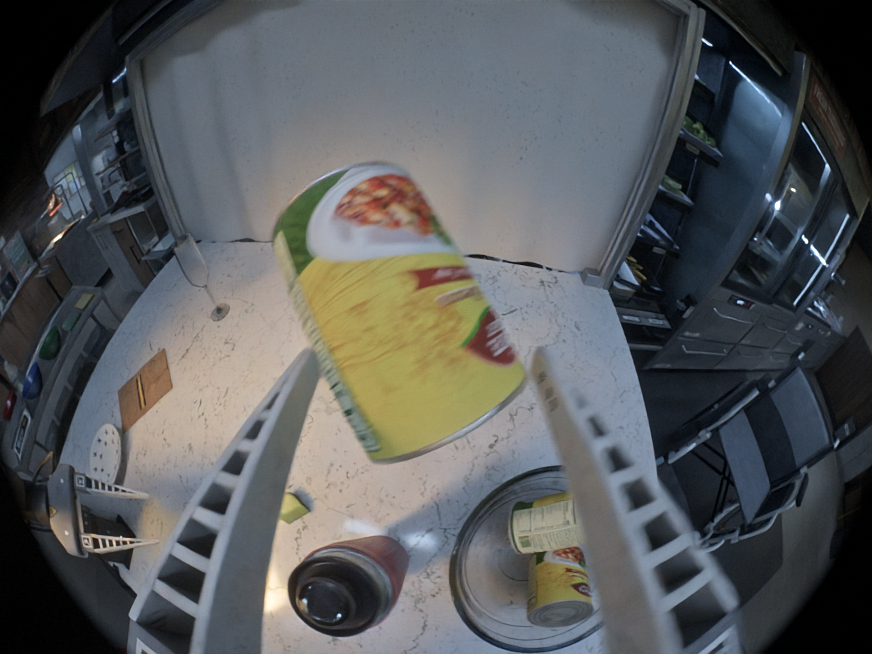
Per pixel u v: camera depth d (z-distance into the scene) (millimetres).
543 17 272
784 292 984
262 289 603
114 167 2026
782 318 887
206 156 511
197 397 404
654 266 1177
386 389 83
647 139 414
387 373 83
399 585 149
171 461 309
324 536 300
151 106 332
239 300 575
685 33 165
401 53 370
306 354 92
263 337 514
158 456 305
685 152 814
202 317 532
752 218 565
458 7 279
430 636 212
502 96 425
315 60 362
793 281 879
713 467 792
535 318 598
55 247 792
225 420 389
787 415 513
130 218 1000
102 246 1045
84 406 286
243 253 697
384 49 359
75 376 917
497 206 622
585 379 503
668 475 819
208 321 526
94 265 1473
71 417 390
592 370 517
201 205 631
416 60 381
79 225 1084
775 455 525
